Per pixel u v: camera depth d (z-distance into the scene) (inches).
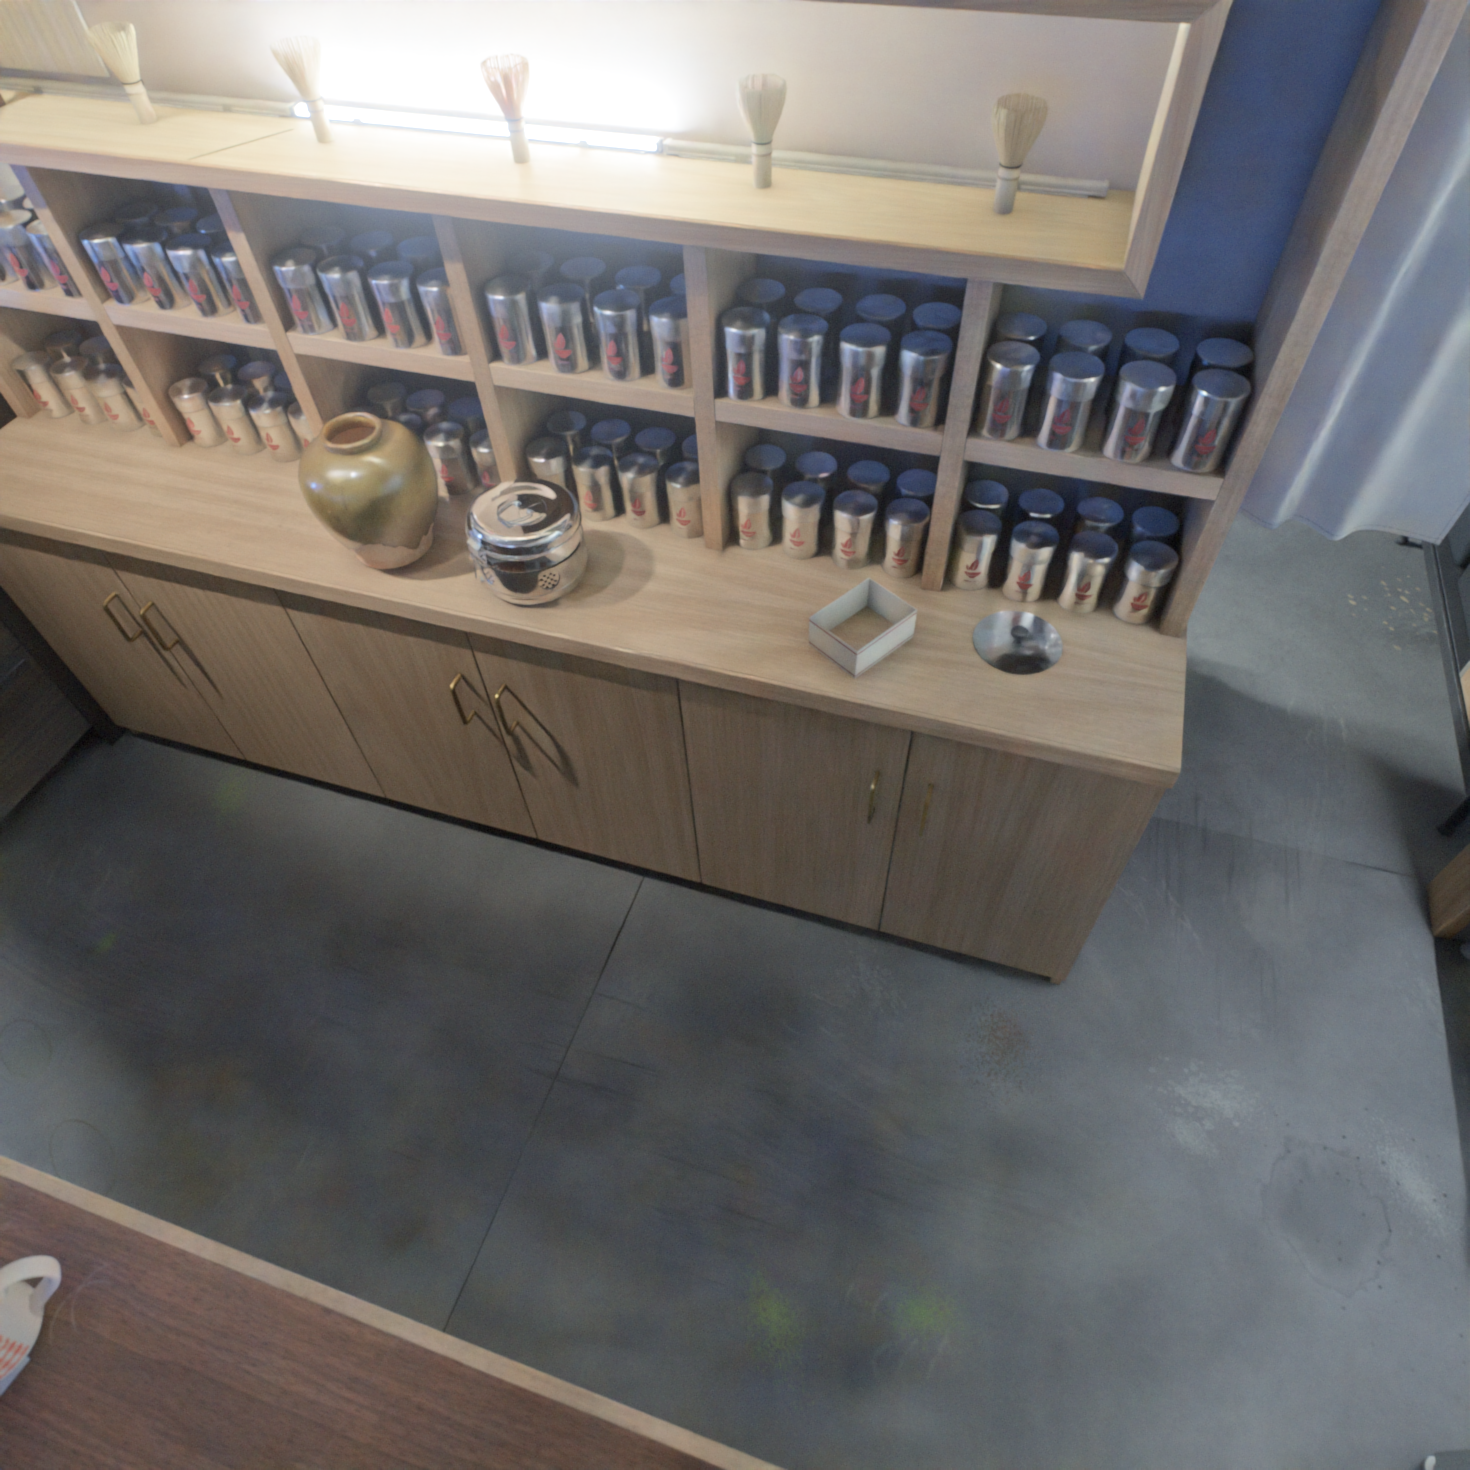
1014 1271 60.63
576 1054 70.18
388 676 67.72
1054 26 41.20
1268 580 99.59
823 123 46.79
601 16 46.29
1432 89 38.06
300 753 81.10
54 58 56.65
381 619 62.77
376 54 50.95
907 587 59.15
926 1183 64.02
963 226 43.12
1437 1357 57.18
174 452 70.39
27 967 75.80
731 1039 70.56
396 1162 65.80
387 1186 64.84
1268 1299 59.29
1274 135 43.54
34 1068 70.65
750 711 58.03
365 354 58.75
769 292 52.48
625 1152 65.79
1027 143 41.15
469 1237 62.73
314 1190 64.81
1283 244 46.62
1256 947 73.97
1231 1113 66.29
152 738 90.33
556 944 75.78
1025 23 41.43
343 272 55.41
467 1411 25.92
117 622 71.39
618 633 57.34
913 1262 61.11
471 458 65.74
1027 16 41.23
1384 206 41.28
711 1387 57.25
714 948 75.18
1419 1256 60.53
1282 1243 61.20
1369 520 52.19
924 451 51.79
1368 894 76.55
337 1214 63.83
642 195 46.14
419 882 79.68
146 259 59.01
